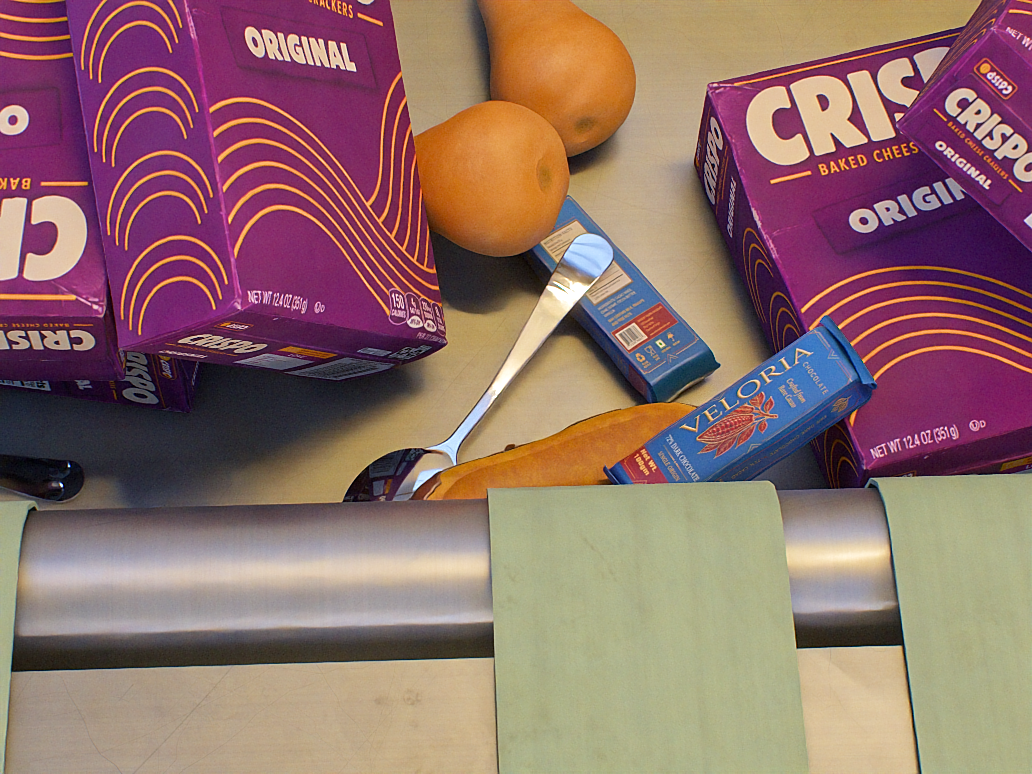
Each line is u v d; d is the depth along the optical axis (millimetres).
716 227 1123
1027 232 970
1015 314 1020
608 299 1074
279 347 976
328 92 1012
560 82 1088
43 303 948
